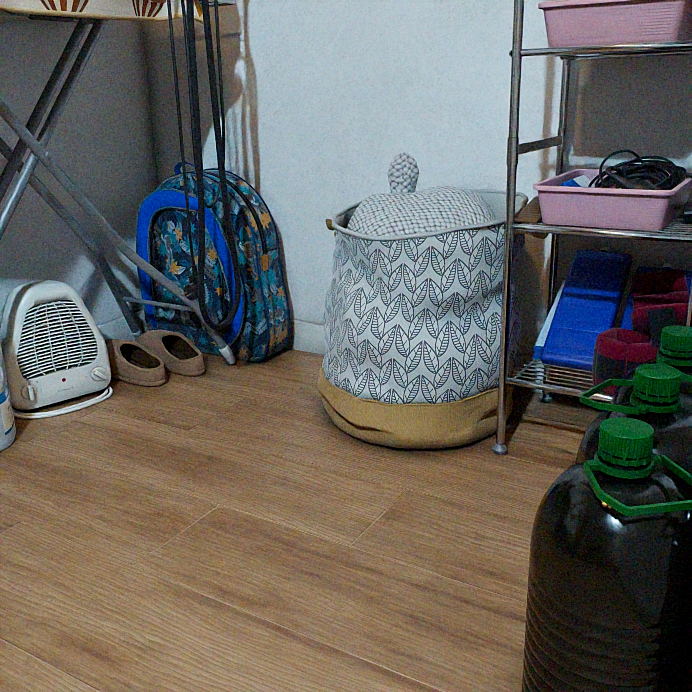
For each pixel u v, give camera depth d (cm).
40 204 179.9
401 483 131.4
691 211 121.2
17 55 169.4
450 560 109.5
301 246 192.2
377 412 140.9
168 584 105.8
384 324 136.3
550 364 142.4
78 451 146.6
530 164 156.3
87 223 192.5
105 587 105.5
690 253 145.3
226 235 182.0
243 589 104.3
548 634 74.0
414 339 135.7
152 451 145.7
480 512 121.7
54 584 106.5
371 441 144.4
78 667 90.8
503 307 132.3
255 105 187.4
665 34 109.3
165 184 188.1
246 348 190.4
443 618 97.5
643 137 143.8
